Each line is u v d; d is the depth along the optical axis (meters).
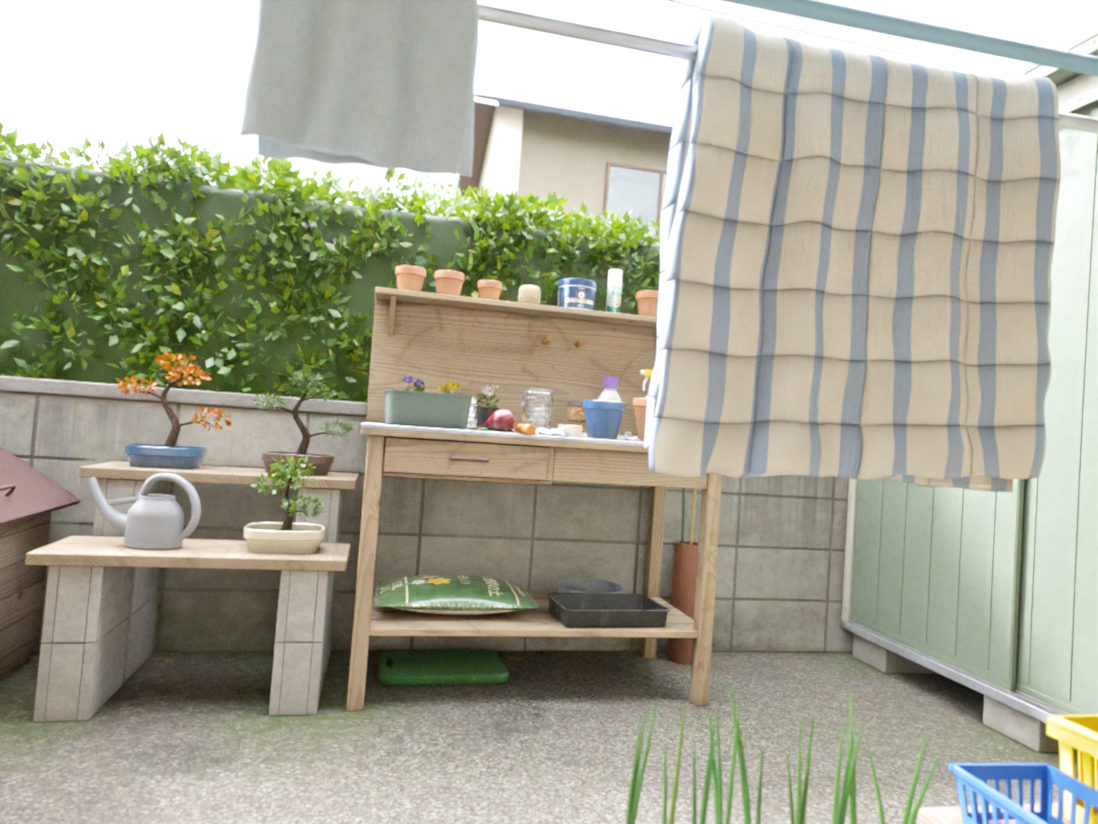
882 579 2.655
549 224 2.809
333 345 2.606
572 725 1.977
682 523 2.616
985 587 2.210
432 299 2.396
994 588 2.182
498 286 2.467
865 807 1.649
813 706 2.256
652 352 2.678
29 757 1.618
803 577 2.831
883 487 2.685
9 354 2.420
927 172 1.432
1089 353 1.975
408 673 2.207
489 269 2.696
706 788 0.948
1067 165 2.085
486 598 2.145
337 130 1.041
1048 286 1.481
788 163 1.376
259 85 1.017
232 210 2.575
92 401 2.302
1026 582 2.106
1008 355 1.460
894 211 1.423
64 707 1.804
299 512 2.179
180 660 2.274
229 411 2.388
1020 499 2.124
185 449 2.158
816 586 2.843
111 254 2.490
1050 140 1.482
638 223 2.921
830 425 1.392
